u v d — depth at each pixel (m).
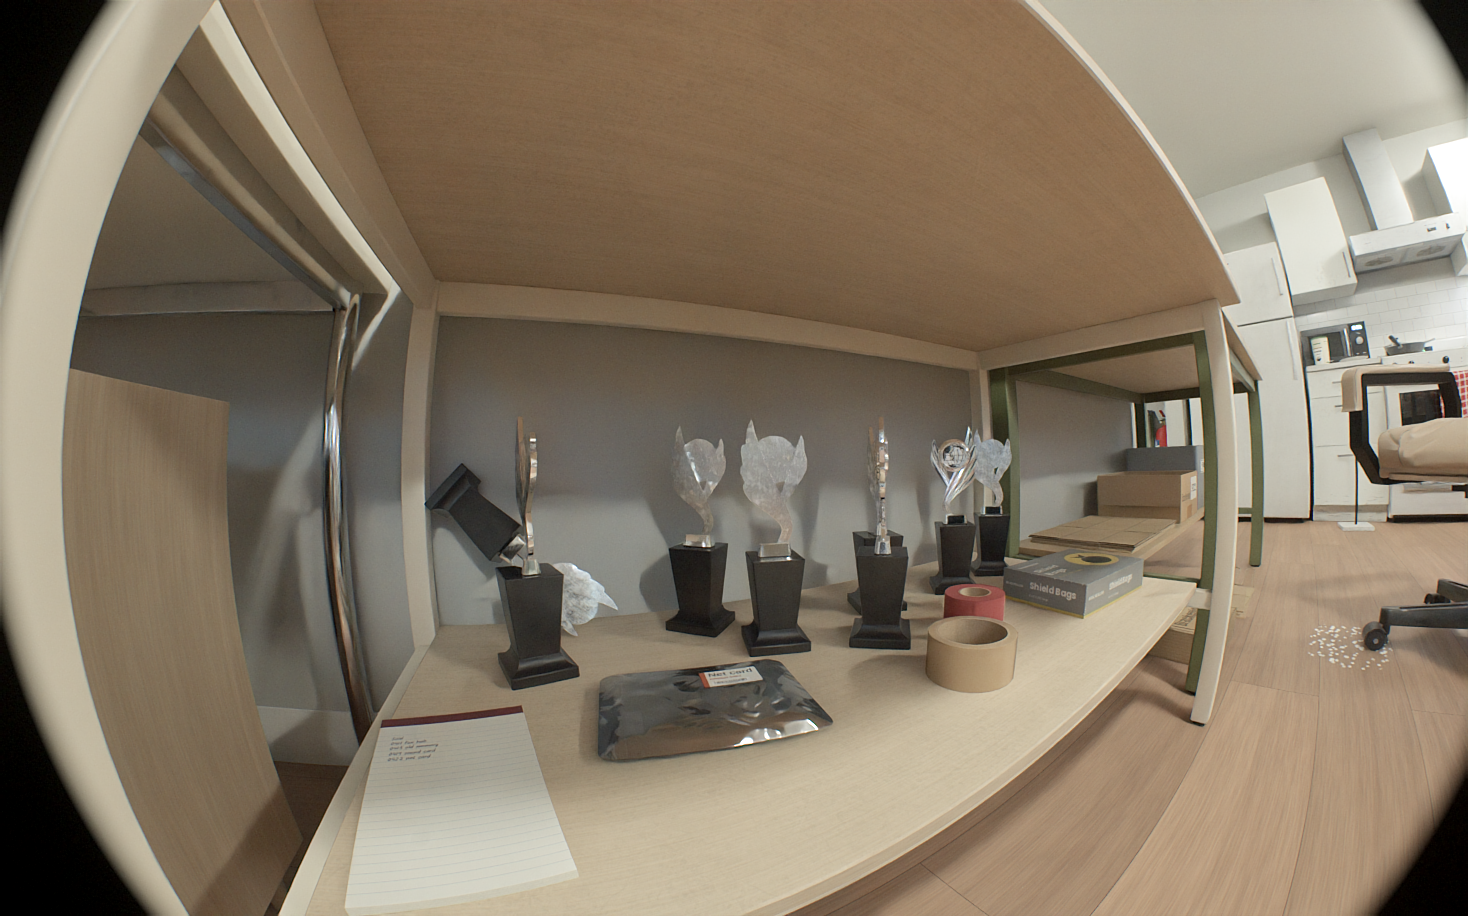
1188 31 1.091
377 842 0.138
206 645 0.186
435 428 0.547
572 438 0.640
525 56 0.195
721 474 0.584
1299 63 0.908
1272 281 1.586
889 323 0.780
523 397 0.610
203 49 0.090
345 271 0.416
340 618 0.409
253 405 0.412
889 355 0.847
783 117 0.274
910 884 0.336
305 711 0.397
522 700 0.346
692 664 0.457
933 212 0.397
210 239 0.260
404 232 0.350
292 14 0.096
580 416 0.647
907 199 0.377
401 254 0.353
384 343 0.516
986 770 0.246
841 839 0.200
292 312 0.411
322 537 0.454
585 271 0.529
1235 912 0.150
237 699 0.205
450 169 0.287
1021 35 0.177
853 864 0.180
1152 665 0.699
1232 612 0.696
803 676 0.428
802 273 0.563
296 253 0.298
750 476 0.527
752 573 0.503
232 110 0.141
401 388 0.526
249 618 0.379
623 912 0.142
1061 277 0.522
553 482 0.622
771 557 0.516
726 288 0.614
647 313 0.635
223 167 0.164
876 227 0.435
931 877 0.341
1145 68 1.408
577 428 0.644
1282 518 1.676
